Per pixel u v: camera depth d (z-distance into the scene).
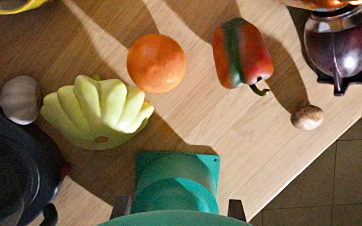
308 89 0.521
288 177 0.567
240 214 0.112
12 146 0.477
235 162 0.552
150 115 0.519
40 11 0.464
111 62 0.490
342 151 1.580
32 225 0.564
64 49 0.481
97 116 0.417
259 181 0.566
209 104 0.519
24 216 0.515
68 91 0.413
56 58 0.484
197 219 0.084
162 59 0.418
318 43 0.431
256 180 0.565
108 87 0.417
